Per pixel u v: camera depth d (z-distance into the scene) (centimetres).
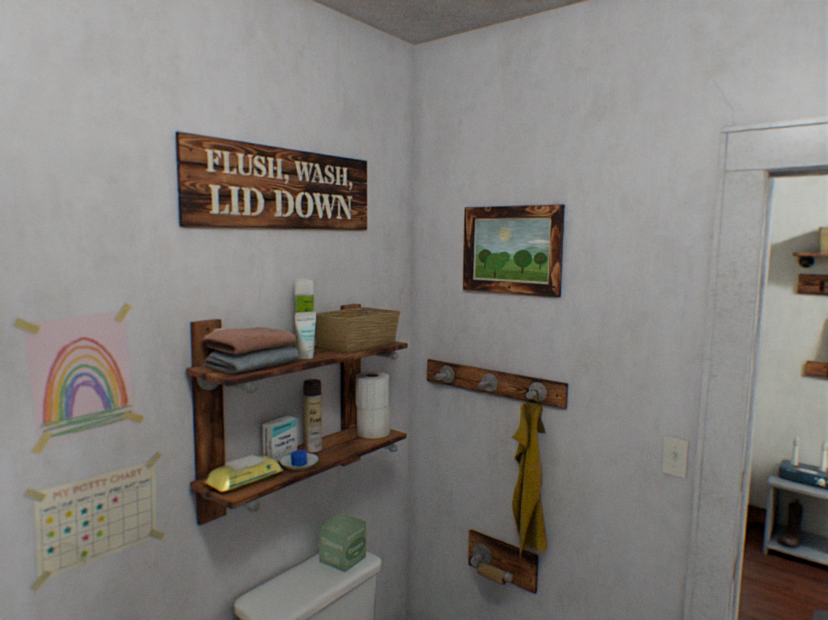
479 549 215.4
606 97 174.0
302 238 183.1
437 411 225.3
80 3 128.0
